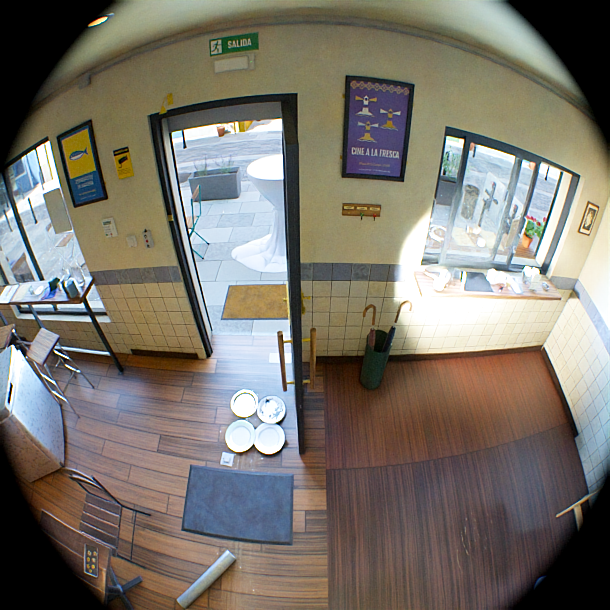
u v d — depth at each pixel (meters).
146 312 2.567
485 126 1.526
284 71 1.410
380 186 1.869
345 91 1.470
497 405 2.549
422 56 1.303
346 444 2.401
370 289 2.411
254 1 0.758
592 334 2.023
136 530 1.745
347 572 1.680
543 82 1.207
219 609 1.428
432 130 1.600
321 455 2.338
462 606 1.343
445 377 2.818
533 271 2.173
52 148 1.464
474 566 1.559
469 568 1.558
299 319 1.382
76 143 1.491
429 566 1.641
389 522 1.930
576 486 1.749
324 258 2.230
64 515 1.621
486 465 2.150
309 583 1.627
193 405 2.609
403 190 1.879
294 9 0.999
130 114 1.465
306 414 2.594
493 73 1.279
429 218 2.000
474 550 1.655
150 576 1.503
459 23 0.739
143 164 1.705
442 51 1.260
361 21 1.202
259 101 1.547
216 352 3.032
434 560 1.668
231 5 0.768
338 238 2.124
